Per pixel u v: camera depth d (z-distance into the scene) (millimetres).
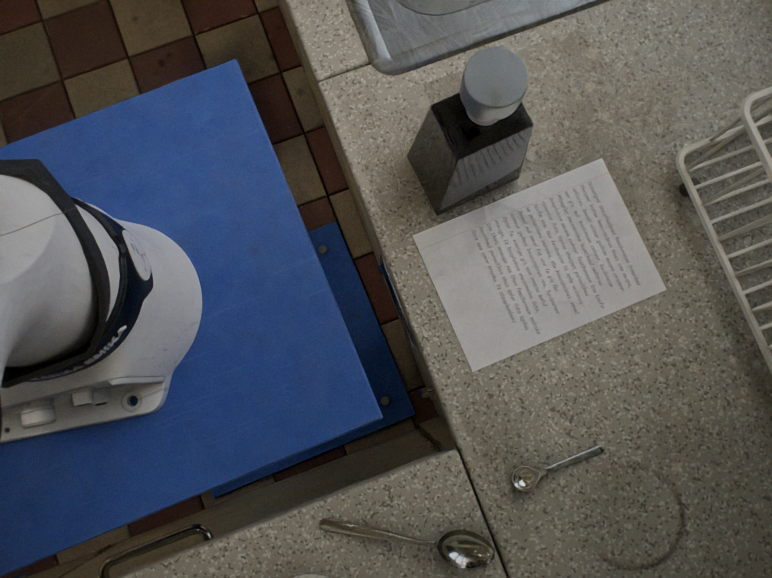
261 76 1564
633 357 576
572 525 556
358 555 552
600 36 618
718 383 573
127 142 596
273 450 558
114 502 552
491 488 560
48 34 1578
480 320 579
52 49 1582
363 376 567
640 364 575
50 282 339
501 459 563
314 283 579
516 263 586
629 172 599
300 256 582
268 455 558
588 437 566
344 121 605
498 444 565
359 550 552
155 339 514
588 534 555
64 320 378
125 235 458
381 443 1303
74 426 552
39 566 1407
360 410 563
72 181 591
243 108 601
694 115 607
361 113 607
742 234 591
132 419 562
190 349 570
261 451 558
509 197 595
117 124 599
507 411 569
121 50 1573
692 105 608
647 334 578
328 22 619
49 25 1581
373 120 606
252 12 1587
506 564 552
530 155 601
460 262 586
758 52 616
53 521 550
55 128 598
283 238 584
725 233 591
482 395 571
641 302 582
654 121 606
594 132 604
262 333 572
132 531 1418
